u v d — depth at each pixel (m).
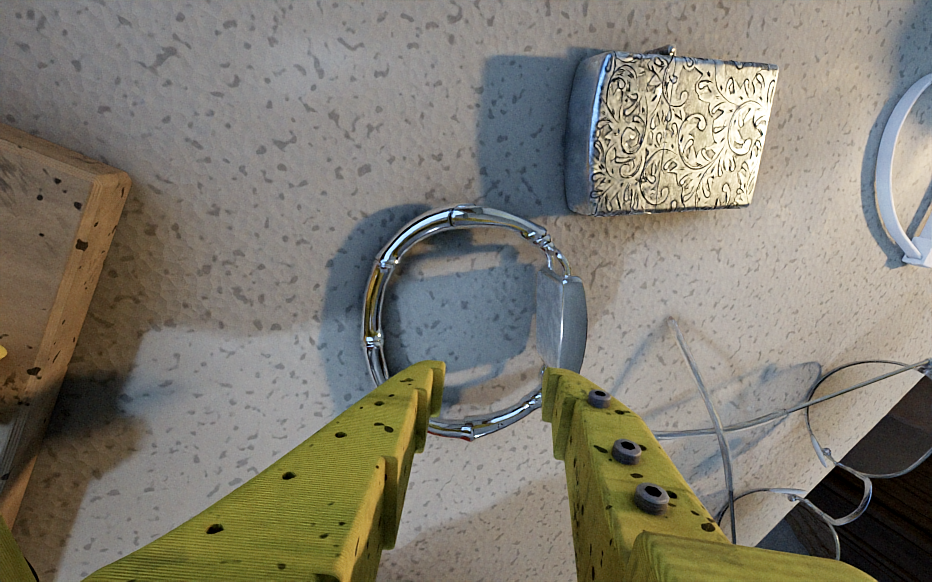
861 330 0.204
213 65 0.092
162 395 0.109
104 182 0.080
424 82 0.107
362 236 0.114
